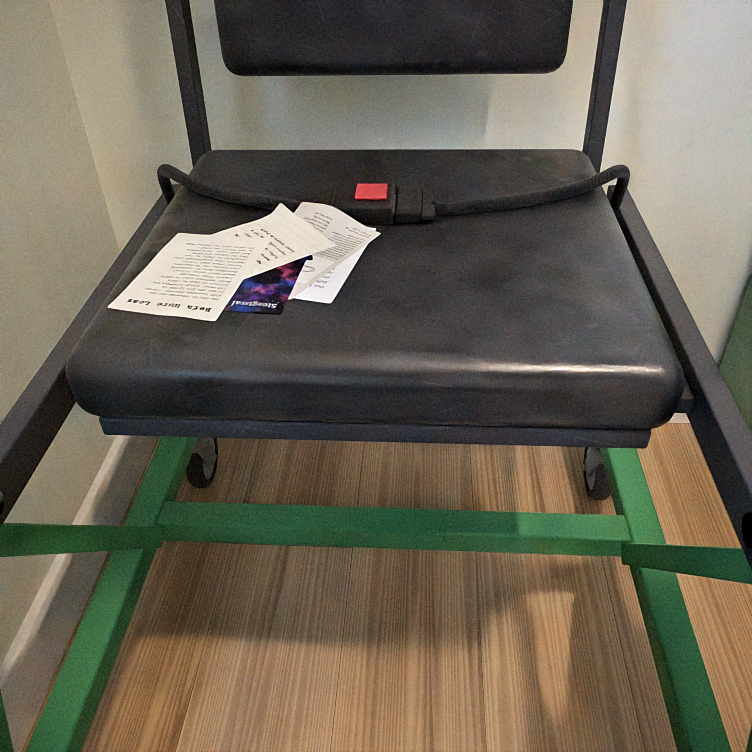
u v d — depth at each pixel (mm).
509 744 823
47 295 905
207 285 550
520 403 475
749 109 923
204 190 674
